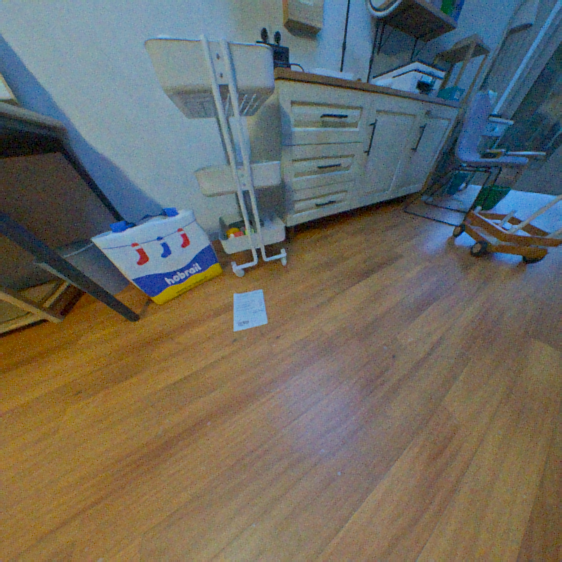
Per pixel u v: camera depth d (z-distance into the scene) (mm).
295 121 639
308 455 334
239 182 526
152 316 672
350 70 984
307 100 610
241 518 273
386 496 282
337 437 354
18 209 644
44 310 624
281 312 652
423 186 1509
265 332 585
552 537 228
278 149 707
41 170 620
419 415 370
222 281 829
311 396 422
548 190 1701
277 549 246
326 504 281
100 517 275
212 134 850
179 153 828
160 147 775
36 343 591
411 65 834
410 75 854
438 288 692
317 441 351
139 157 757
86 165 680
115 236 521
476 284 694
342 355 502
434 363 458
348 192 1040
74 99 565
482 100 947
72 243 722
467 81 1548
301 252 999
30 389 459
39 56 480
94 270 696
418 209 1510
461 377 423
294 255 977
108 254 517
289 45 778
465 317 568
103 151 683
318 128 704
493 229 780
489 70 1612
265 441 357
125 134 688
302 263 907
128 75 597
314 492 293
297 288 753
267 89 415
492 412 359
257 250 1054
